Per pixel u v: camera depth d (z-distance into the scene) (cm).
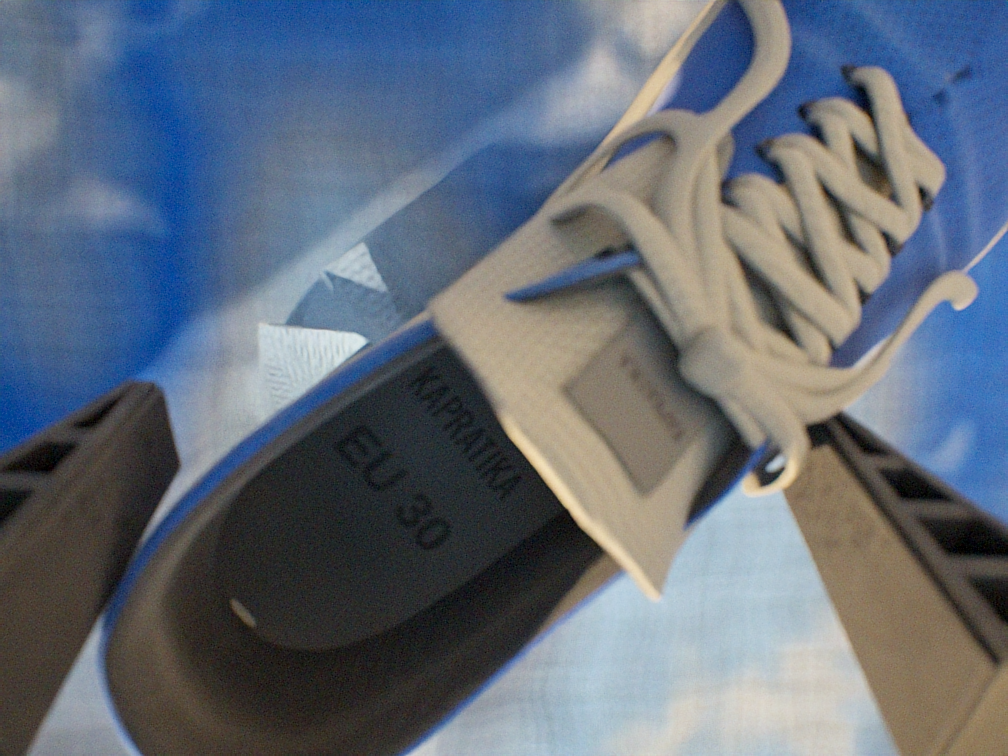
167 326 13.4
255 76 13.1
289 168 13.2
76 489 7.9
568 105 13.8
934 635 7.1
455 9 13.3
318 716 11.0
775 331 8.9
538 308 8.4
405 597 13.0
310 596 12.9
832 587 9.2
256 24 13.0
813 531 9.7
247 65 13.0
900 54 10.5
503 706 15.3
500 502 13.0
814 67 10.3
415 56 13.4
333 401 9.3
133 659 8.6
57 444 8.6
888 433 15.5
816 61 10.3
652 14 13.8
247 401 13.8
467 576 12.9
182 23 12.8
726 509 15.3
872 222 9.7
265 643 12.5
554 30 13.6
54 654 7.6
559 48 13.7
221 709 10.2
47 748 14.3
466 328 7.9
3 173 12.7
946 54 10.8
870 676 8.2
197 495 8.9
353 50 13.2
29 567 7.1
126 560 9.1
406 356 9.1
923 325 15.3
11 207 12.8
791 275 8.5
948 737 6.8
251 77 13.1
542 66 13.7
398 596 13.0
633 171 9.5
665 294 8.1
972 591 7.0
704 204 8.4
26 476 7.9
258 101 13.1
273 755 9.6
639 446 8.0
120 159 12.9
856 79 10.1
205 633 11.3
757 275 8.8
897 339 9.7
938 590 7.1
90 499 8.2
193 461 13.9
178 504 8.9
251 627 12.7
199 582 11.5
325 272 13.4
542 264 8.9
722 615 15.6
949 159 10.9
